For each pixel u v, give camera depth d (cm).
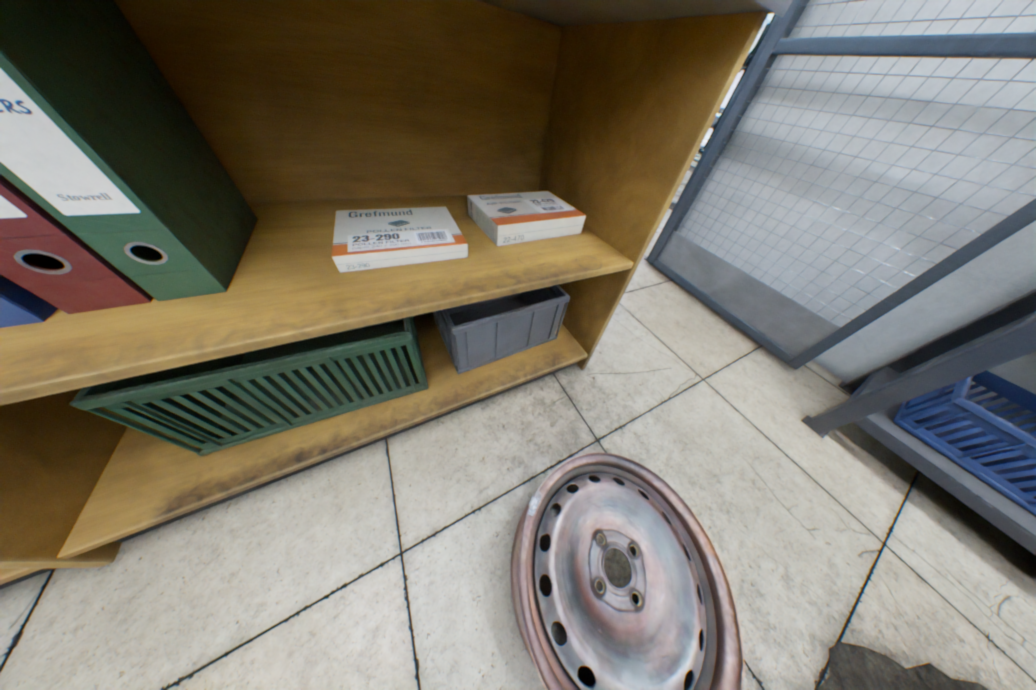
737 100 110.0
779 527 70.0
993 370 84.3
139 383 46.8
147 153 32.4
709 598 47.8
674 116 48.0
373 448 70.8
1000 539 75.4
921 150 85.6
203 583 49.9
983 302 82.9
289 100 53.6
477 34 59.8
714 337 125.7
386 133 64.3
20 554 40.5
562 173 80.2
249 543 54.6
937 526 75.7
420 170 73.1
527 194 75.5
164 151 35.3
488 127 73.6
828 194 105.7
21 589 46.7
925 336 94.0
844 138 98.6
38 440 45.5
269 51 48.5
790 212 116.9
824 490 78.9
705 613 46.1
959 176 81.2
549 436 79.7
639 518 54.9
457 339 69.1
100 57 29.8
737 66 39.1
